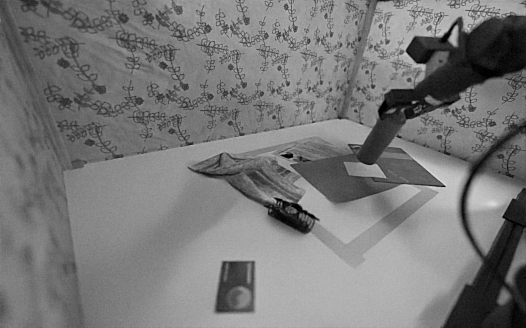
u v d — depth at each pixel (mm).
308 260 408
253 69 782
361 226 501
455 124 884
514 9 700
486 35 305
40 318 176
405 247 460
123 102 593
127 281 342
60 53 483
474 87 815
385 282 385
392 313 341
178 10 576
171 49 605
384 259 428
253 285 355
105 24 505
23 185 241
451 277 408
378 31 1005
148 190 535
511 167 796
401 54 961
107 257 373
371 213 545
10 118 276
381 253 440
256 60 774
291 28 801
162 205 495
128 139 641
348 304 346
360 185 650
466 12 781
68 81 510
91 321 292
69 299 265
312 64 939
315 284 369
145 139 669
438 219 551
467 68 319
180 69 641
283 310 328
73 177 549
